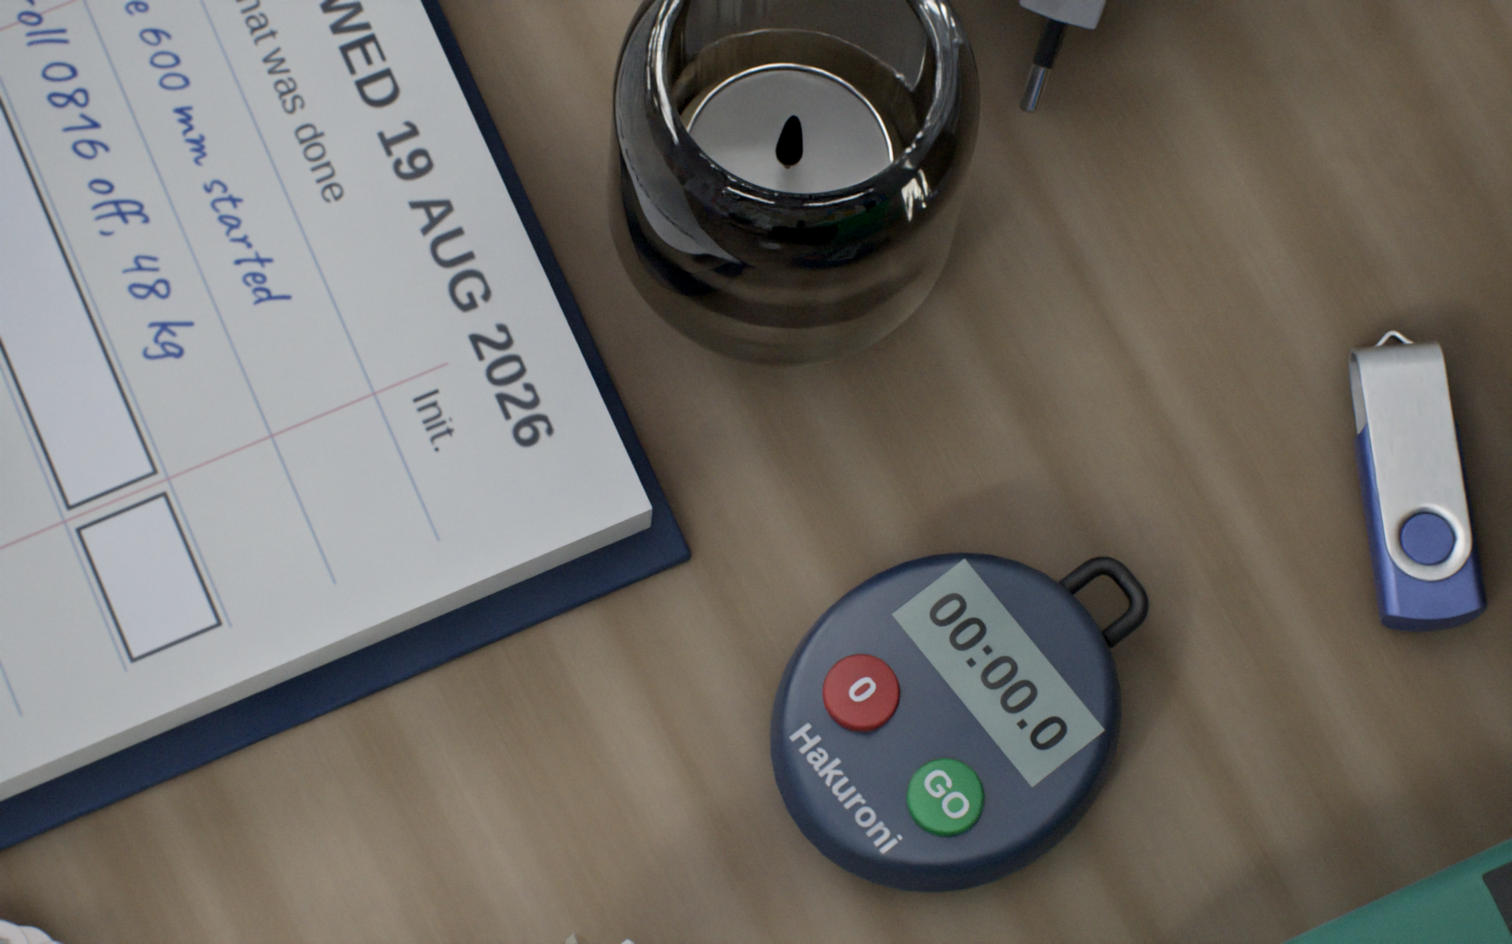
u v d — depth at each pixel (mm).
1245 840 813
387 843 804
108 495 807
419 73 836
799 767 795
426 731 811
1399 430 828
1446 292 848
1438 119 859
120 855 801
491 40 854
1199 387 840
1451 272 850
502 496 811
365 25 838
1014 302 843
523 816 807
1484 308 848
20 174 825
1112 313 843
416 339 819
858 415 834
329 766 808
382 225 826
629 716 814
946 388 837
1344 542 832
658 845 807
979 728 799
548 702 814
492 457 813
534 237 838
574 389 818
